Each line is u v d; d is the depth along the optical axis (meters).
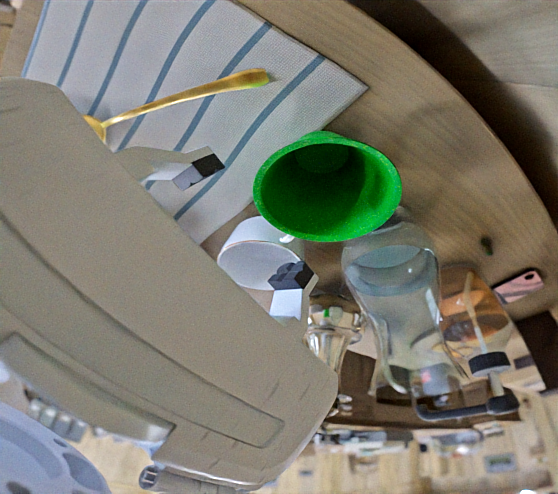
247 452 0.075
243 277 0.310
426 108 0.190
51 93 0.056
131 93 0.198
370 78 0.178
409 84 0.177
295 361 0.104
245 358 0.087
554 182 0.296
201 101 0.204
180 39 0.162
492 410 0.184
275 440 0.085
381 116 0.202
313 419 0.103
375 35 0.151
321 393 0.111
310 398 0.105
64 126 0.059
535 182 0.375
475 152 0.212
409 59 0.162
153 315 0.069
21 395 0.367
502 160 0.212
